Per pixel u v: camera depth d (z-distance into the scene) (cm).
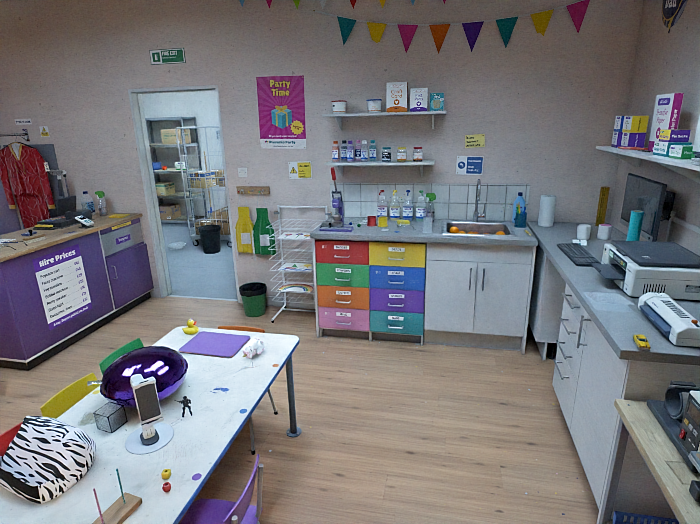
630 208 270.1
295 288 392.4
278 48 362.0
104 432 170.1
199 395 192.2
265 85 373.0
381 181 376.9
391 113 337.4
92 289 381.3
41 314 333.2
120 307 415.7
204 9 365.2
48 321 339.4
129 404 174.6
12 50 413.9
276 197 401.6
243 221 411.3
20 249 316.7
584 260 253.0
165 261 462.9
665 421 145.5
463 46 332.9
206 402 187.3
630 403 160.6
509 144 346.6
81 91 411.4
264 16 356.8
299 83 366.5
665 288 200.5
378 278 341.2
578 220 352.5
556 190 349.3
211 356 224.2
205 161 772.3
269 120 381.3
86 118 418.7
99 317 390.5
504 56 329.1
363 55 349.8
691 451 119.0
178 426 172.7
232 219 417.8
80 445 146.8
